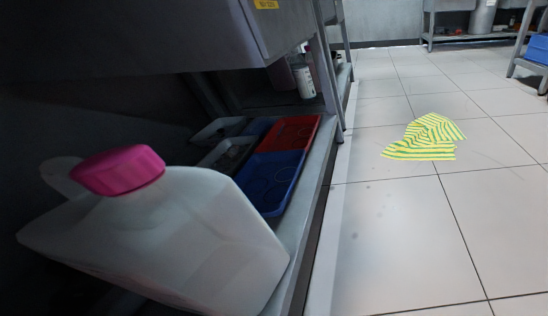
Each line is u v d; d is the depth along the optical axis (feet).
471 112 4.117
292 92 3.862
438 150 3.078
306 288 1.681
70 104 1.602
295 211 1.627
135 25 1.066
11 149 1.329
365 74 6.577
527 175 2.624
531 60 4.947
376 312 1.532
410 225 2.111
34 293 1.219
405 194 2.450
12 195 1.317
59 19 1.021
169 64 1.192
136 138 2.013
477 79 5.739
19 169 1.352
